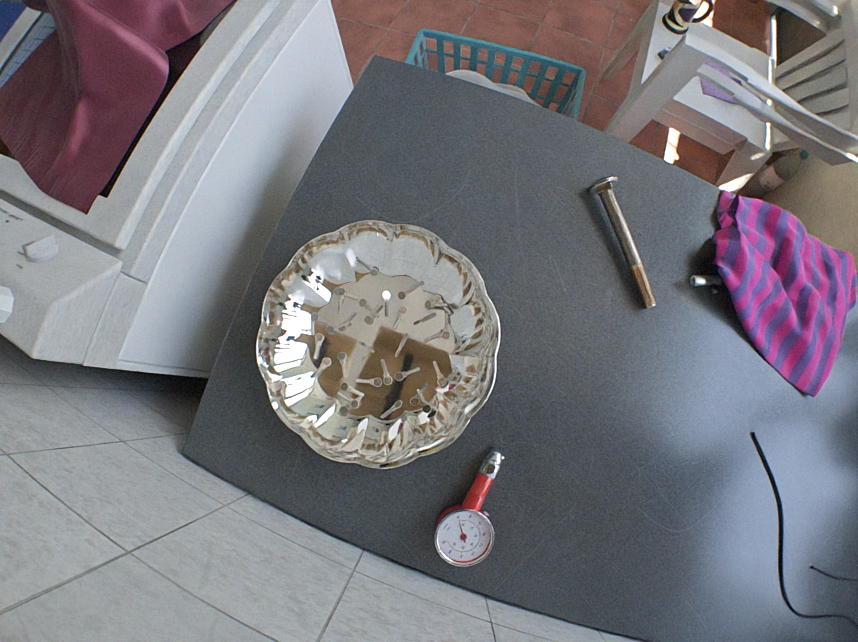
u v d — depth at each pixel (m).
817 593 0.397
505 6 1.541
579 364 0.451
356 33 1.518
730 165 1.013
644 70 0.934
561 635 0.373
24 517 0.197
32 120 0.415
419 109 0.503
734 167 1.007
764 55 0.957
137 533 0.258
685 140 1.432
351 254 0.452
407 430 0.428
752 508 0.420
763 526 0.416
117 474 0.321
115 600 0.184
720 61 0.706
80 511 0.240
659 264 0.469
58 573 0.175
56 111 0.413
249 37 0.432
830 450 0.428
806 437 0.432
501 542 0.421
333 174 0.489
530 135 0.496
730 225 0.451
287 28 0.463
